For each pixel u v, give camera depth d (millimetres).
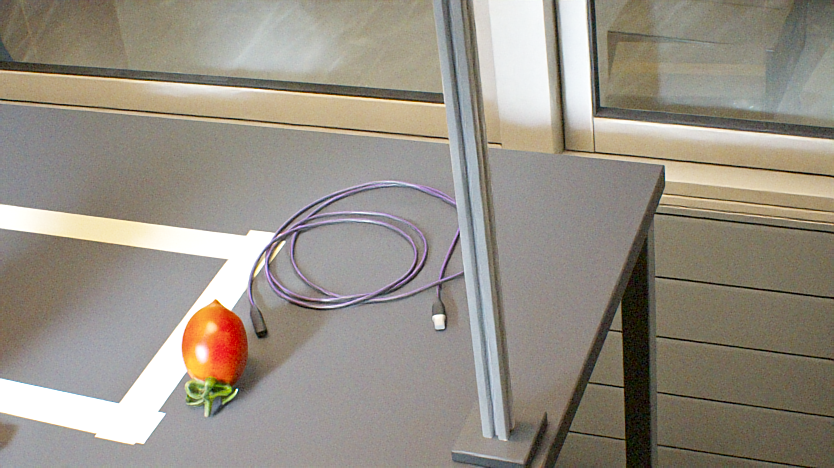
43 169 1526
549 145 1817
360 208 1390
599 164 1407
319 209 1393
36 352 1260
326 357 1209
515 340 1199
